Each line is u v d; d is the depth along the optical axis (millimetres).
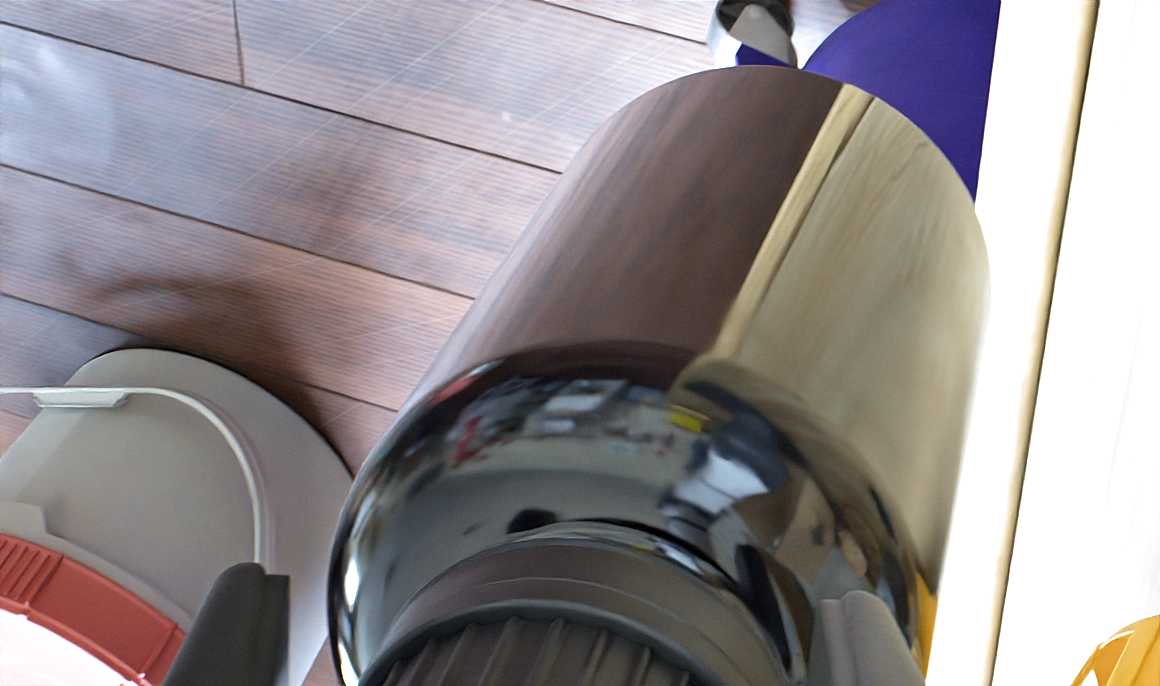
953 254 176
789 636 134
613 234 152
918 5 1359
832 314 149
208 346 1811
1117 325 344
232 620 109
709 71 184
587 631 121
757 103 176
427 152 1629
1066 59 317
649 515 131
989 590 387
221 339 1802
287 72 1613
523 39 1545
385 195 1664
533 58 1554
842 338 148
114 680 1692
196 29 1607
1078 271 340
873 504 137
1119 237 334
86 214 1751
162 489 1731
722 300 143
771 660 129
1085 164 328
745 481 133
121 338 1830
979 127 1267
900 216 170
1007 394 358
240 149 1669
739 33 1444
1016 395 358
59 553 1638
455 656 118
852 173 170
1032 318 348
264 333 1786
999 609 391
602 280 144
